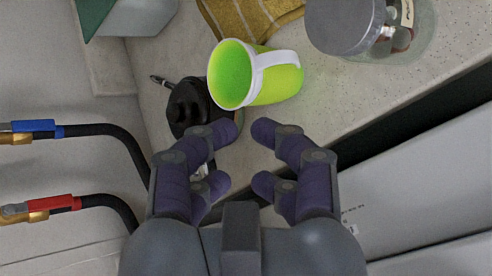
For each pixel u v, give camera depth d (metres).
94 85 0.788
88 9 0.683
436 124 0.825
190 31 0.702
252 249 0.144
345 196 0.487
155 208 0.202
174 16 0.733
